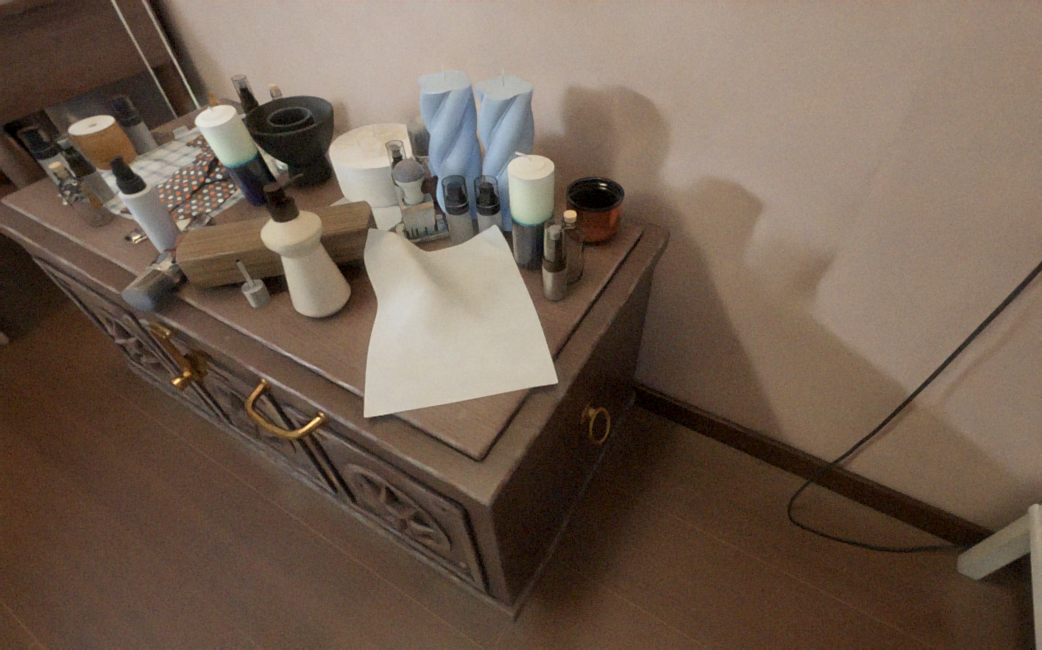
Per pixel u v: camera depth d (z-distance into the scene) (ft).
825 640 2.860
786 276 2.622
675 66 2.234
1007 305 2.068
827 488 3.444
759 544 3.220
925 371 2.572
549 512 2.680
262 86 3.800
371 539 3.308
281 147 2.621
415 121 2.447
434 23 2.707
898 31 1.785
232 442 3.824
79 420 3.995
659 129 2.457
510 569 2.379
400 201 2.428
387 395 1.901
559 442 2.330
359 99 3.367
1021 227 1.974
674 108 2.355
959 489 2.944
